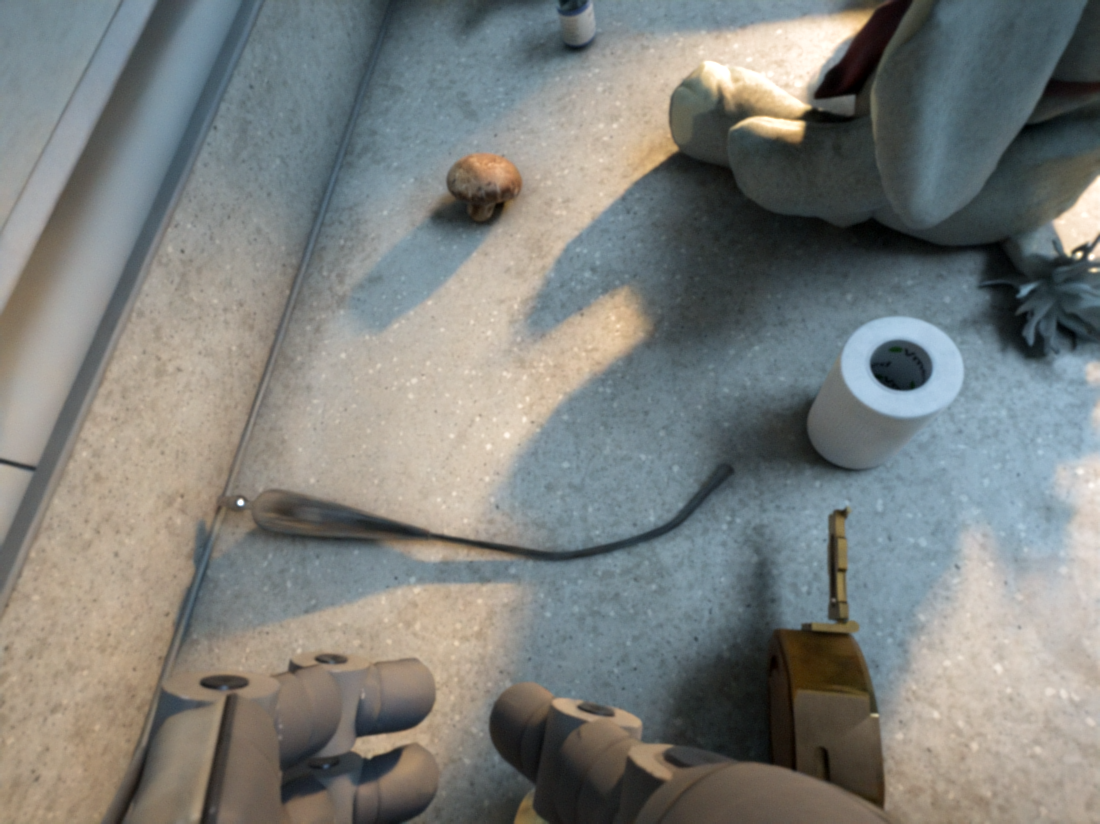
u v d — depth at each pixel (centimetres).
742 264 34.4
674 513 30.6
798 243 34.1
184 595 34.4
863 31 28.9
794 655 21.7
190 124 33.0
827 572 25.6
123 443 30.0
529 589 30.9
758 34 39.8
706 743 26.9
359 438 36.1
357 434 36.2
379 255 40.5
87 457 28.3
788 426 30.8
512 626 30.4
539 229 38.4
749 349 32.6
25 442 26.7
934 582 27.1
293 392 38.2
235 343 36.4
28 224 22.9
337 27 42.9
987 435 28.6
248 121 35.9
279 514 32.8
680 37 41.2
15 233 22.5
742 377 32.2
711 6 41.5
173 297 32.0
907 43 17.5
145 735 32.3
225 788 6.1
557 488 32.3
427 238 40.1
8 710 26.0
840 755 19.8
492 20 45.9
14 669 26.1
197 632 34.1
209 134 33.3
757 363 32.3
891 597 27.2
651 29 42.0
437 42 46.4
